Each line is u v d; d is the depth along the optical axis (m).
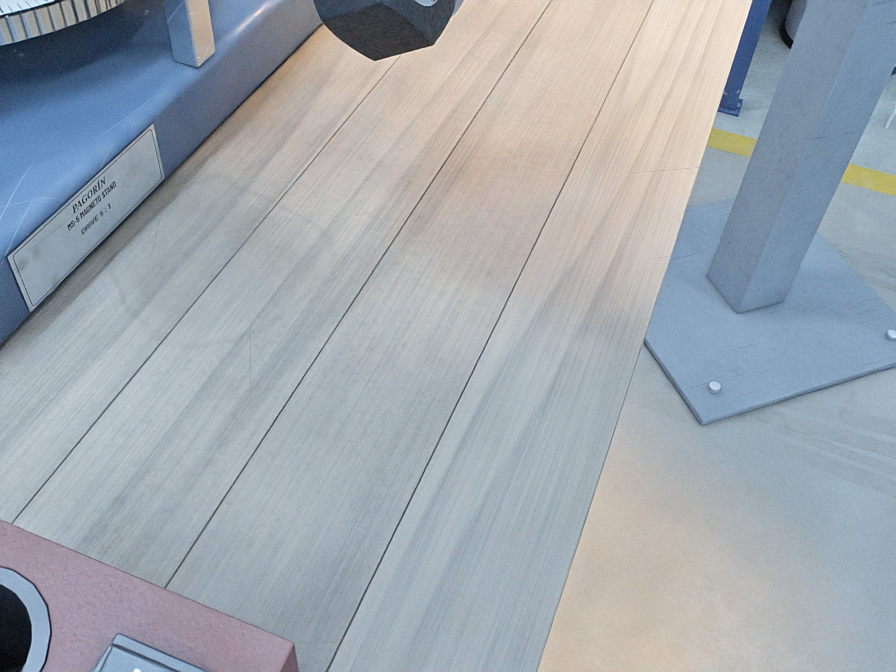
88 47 0.310
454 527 0.225
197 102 0.310
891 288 1.631
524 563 0.219
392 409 0.249
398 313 0.274
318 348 0.262
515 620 0.209
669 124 0.351
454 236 0.299
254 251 0.288
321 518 0.224
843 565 1.239
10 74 0.296
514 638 0.206
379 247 0.293
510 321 0.274
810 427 1.401
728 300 1.556
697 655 1.139
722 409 1.399
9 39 0.268
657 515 1.277
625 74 0.375
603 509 1.278
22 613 0.163
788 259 1.478
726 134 1.934
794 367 1.467
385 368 0.258
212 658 0.148
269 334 0.265
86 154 0.269
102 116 0.283
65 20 0.275
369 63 0.369
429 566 0.217
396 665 0.200
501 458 0.240
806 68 1.250
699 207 1.737
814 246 1.678
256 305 0.272
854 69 1.201
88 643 0.149
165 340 0.261
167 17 0.294
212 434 0.239
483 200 0.313
